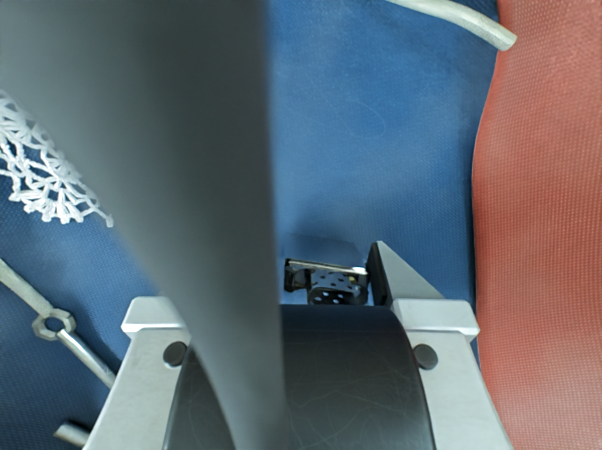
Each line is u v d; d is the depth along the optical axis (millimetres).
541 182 159
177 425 54
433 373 79
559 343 185
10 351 176
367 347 63
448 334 86
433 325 102
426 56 142
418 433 54
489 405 75
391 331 66
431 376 79
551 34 139
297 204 159
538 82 144
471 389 77
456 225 166
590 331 184
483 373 188
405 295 114
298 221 162
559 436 202
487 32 121
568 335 184
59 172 149
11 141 145
